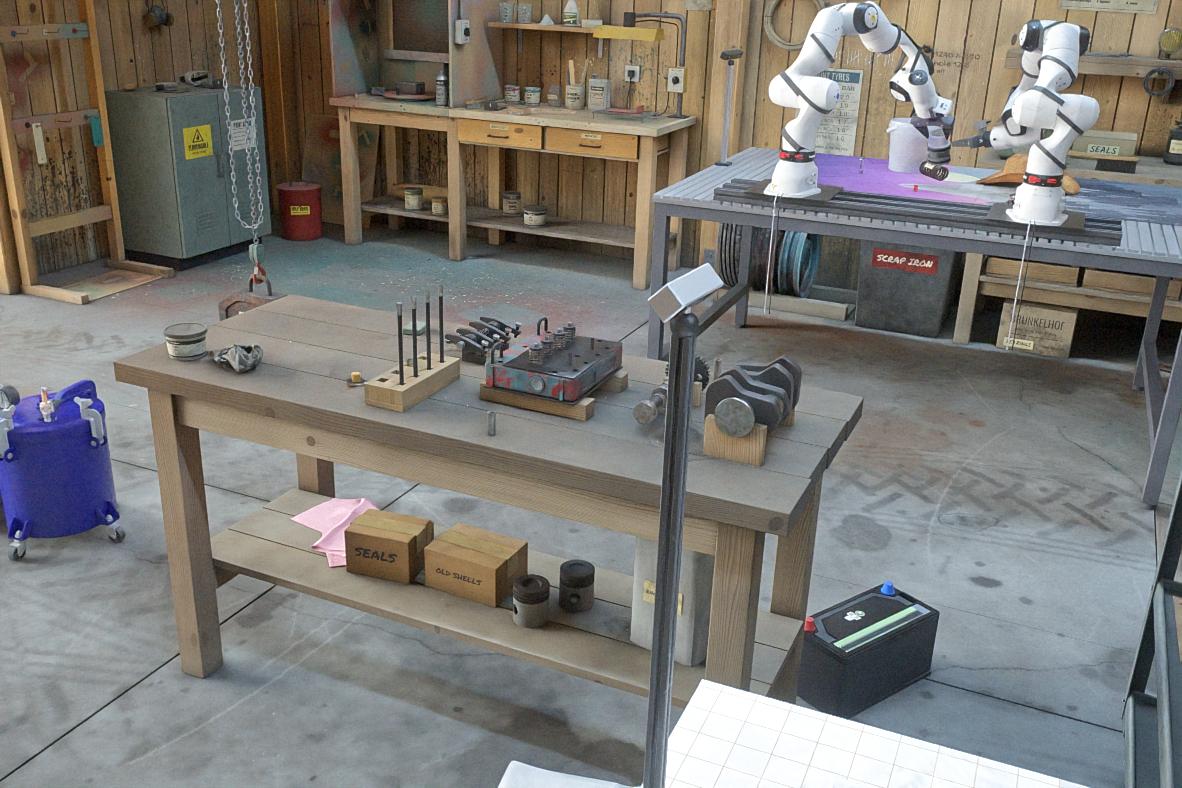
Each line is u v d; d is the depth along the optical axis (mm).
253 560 2612
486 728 2521
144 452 3835
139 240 6012
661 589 1126
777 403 1976
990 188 4306
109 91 5797
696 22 5931
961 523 3534
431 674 2703
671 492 1089
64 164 5849
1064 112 3450
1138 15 5072
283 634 2842
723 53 4385
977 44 5393
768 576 3189
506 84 6515
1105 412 4476
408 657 2766
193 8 6466
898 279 5280
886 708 2635
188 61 6503
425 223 7066
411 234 6945
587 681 2697
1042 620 3017
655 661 1158
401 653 2781
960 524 3527
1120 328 5534
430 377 2244
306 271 6066
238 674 2679
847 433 2215
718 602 1970
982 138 4132
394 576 2540
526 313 5476
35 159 5681
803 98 3743
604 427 2134
